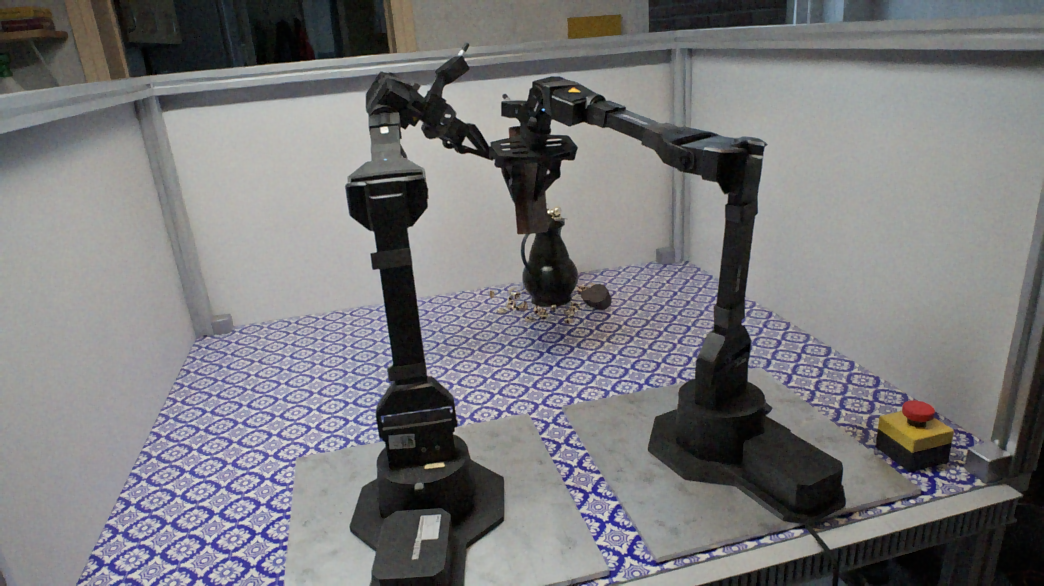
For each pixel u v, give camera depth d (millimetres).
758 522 850
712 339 933
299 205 1576
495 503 912
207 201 1524
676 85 1659
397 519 826
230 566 859
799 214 1330
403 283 832
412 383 861
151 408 1214
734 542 830
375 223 811
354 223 1621
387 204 809
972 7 2187
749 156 864
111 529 944
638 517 877
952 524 857
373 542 857
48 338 877
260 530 921
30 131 914
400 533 802
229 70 1411
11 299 801
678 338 1387
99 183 1134
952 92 943
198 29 5023
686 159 857
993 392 954
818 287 1307
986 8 2140
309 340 1519
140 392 1173
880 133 1089
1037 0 1975
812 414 1071
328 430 1153
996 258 917
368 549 858
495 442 1066
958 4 2236
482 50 1521
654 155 1748
